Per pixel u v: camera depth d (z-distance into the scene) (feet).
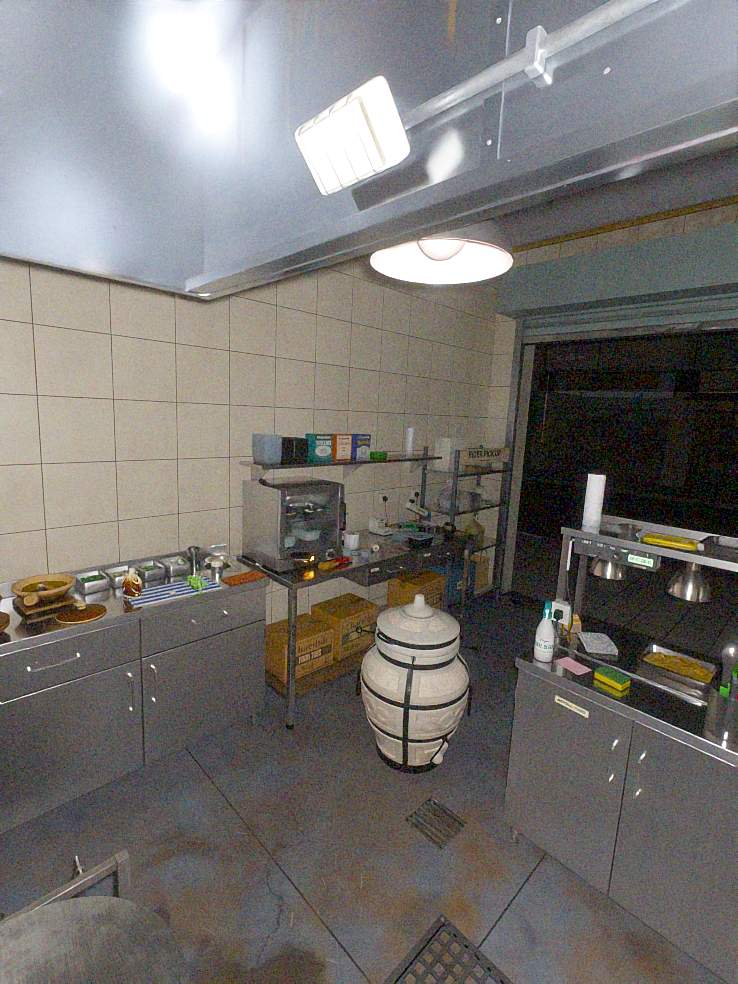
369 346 11.099
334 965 4.924
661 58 1.293
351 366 10.793
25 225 2.559
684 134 1.229
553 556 20.185
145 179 2.935
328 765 7.689
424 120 1.850
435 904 5.587
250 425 9.183
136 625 6.583
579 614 7.021
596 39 1.404
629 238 11.884
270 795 7.038
